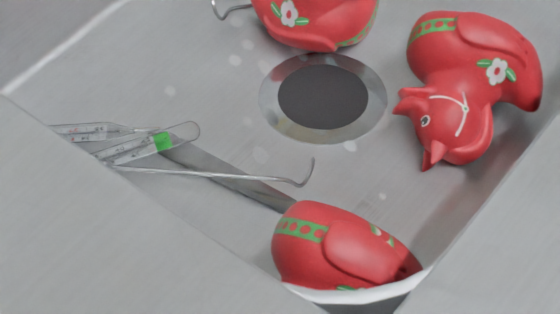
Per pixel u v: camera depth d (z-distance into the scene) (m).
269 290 0.301
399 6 0.666
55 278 0.303
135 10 0.665
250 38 0.645
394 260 0.455
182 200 0.558
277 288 0.301
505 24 0.556
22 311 0.295
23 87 0.618
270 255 0.534
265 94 0.610
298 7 0.610
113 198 0.324
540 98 0.575
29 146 0.339
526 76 0.562
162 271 0.305
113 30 0.652
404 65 0.629
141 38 0.646
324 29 0.611
